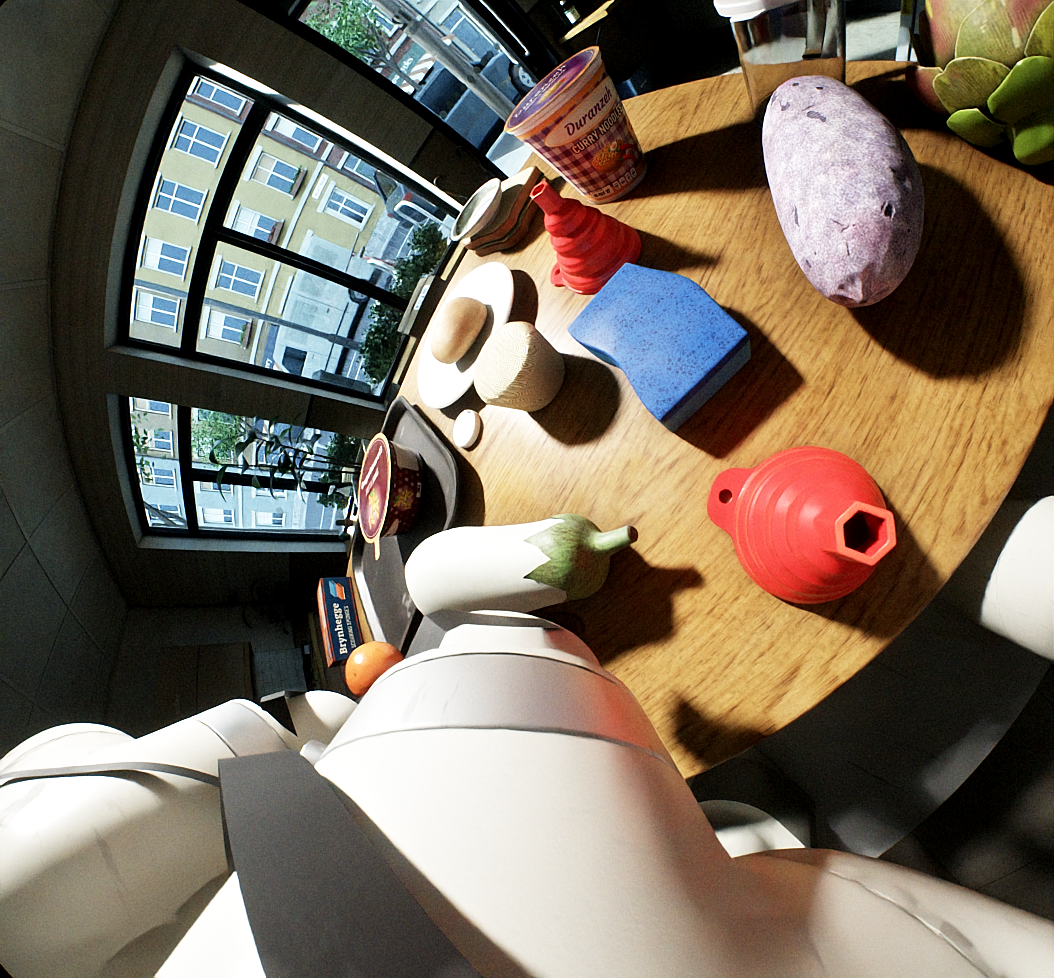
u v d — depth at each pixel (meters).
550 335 0.226
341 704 0.112
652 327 0.138
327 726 0.094
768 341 0.117
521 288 0.261
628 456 0.172
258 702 1.394
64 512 0.540
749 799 0.155
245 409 1.262
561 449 0.207
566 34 0.651
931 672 0.112
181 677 1.018
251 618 1.870
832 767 0.148
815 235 0.065
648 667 0.146
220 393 1.112
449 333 0.271
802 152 0.053
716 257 0.135
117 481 0.832
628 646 0.156
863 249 0.052
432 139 0.943
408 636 0.336
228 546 1.625
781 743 0.192
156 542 1.185
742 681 0.110
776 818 0.130
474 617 0.068
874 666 0.152
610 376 0.185
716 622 0.125
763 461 0.119
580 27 0.588
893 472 0.076
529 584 0.149
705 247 0.139
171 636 1.242
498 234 0.263
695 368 0.122
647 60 0.913
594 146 0.138
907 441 0.072
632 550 0.164
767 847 0.118
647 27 0.709
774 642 0.104
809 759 0.167
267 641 1.824
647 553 0.157
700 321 0.120
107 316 0.506
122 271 0.493
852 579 0.062
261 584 1.951
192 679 1.066
